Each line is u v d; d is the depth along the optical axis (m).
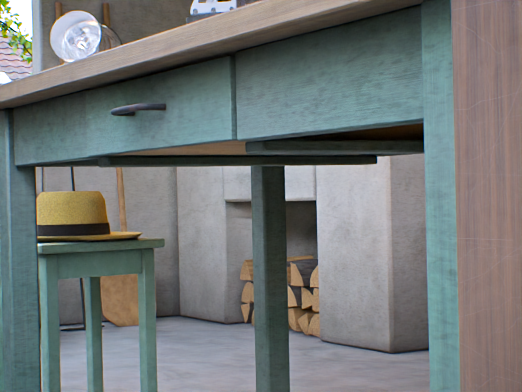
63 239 2.476
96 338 2.812
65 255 2.491
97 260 2.540
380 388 3.140
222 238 4.802
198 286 5.007
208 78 1.493
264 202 2.511
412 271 3.831
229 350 3.994
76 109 1.924
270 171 2.518
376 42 1.177
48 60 4.897
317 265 4.439
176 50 1.460
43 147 2.073
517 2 0.660
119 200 4.906
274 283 2.521
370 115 1.189
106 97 1.796
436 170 1.074
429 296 1.087
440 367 1.076
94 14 5.006
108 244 2.527
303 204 4.995
